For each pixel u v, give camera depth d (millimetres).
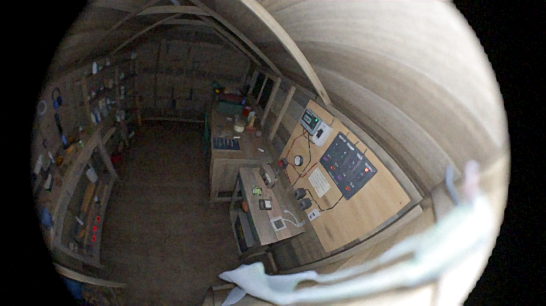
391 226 352
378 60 180
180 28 1262
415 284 52
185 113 2450
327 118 712
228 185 1355
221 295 557
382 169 440
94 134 501
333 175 642
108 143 931
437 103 100
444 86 66
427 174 230
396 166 392
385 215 402
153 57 1391
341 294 70
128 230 797
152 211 1107
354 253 470
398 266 131
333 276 135
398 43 101
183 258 937
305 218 904
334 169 629
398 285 81
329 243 639
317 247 769
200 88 2230
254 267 212
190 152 1986
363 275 206
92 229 402
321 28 236
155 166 1519
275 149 1223
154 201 1199
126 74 1092
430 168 205
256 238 747
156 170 1486
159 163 1584
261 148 1263
